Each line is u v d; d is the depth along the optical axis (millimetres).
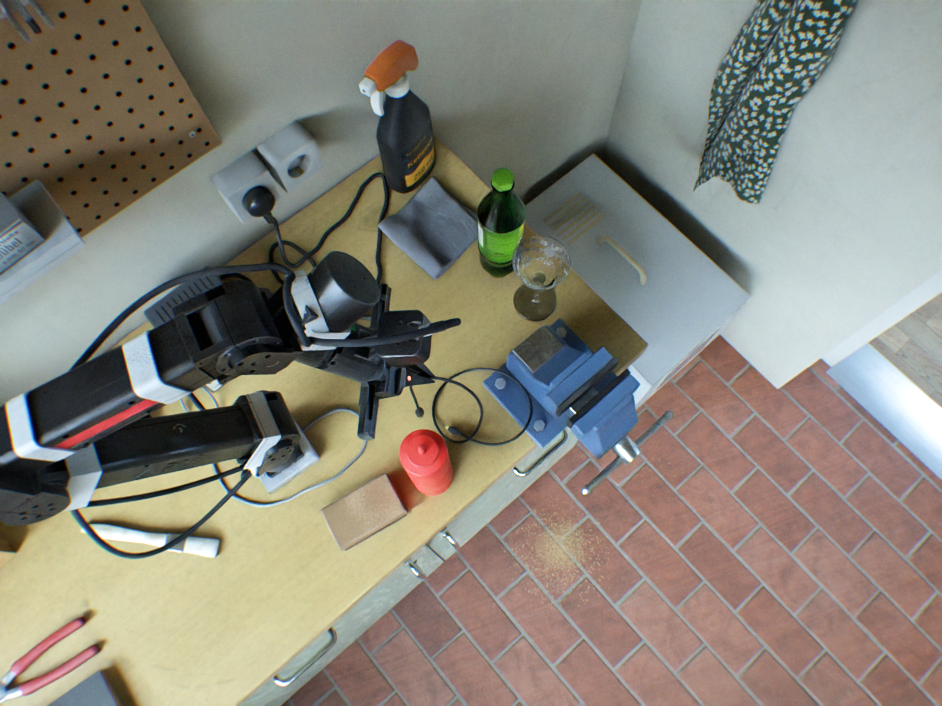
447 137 1213
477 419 951
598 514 1747
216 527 906
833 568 1692
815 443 1800
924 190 1097
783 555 1705
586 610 1669
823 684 1602
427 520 906
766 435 1810
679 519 1739
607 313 1002
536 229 1591
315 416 956
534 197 1693
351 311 606
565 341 973
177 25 695
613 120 1653
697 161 1505
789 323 1620
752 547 1713
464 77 1112
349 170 1087
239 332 561
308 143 907
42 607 874
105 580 885
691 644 1638
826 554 1703
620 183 1630
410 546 895
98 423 563
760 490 1761
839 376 1857
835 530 1723
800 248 1423
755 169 1315
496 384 945
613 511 1749
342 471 925
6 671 848
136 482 928
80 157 703
